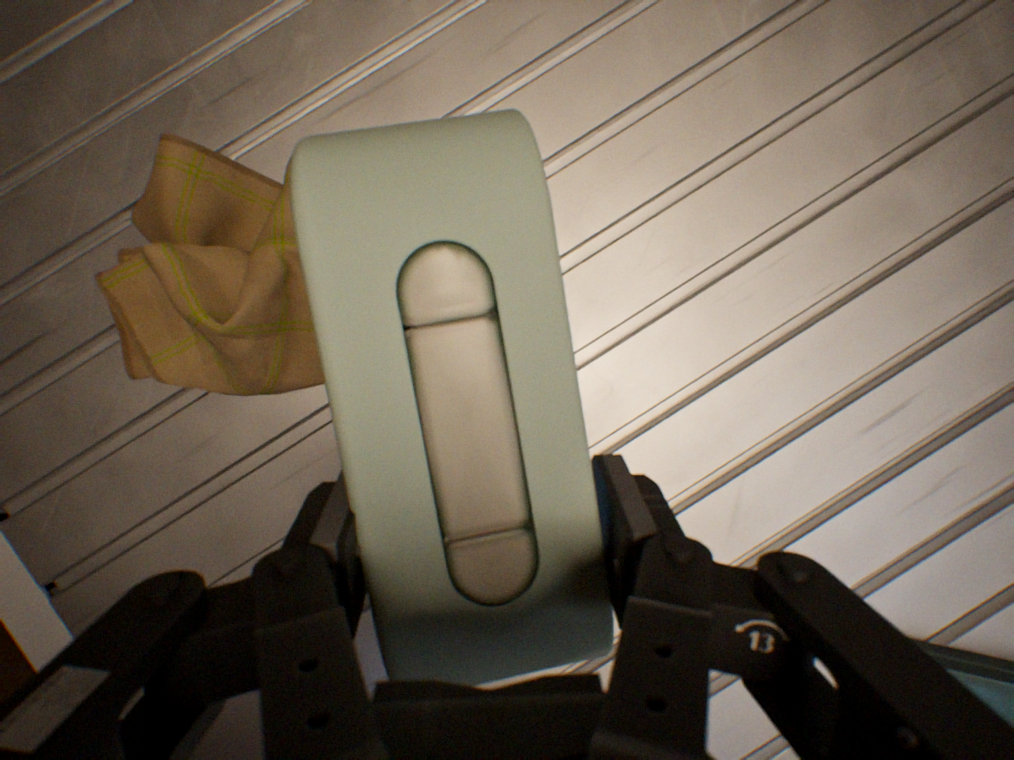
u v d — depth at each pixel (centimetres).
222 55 38.0
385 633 12.8
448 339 12.3
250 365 33.9
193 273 32.0
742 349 38.1
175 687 10.0
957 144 38.2
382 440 12.4
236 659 10.3
